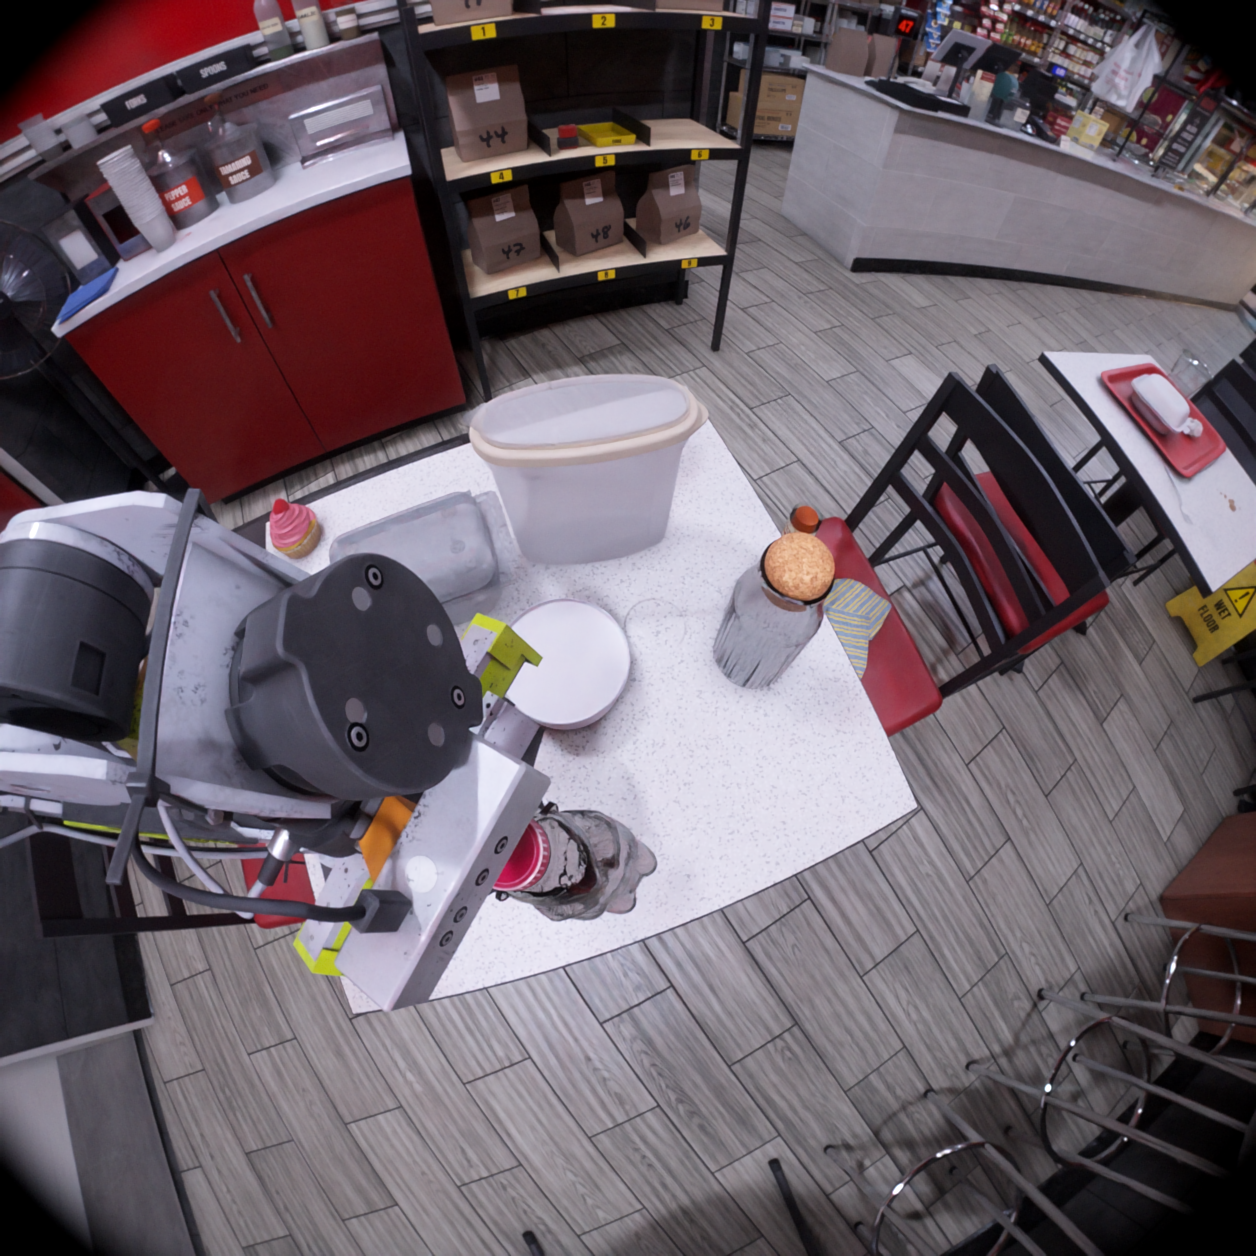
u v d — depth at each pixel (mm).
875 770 501
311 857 458
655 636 557
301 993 983
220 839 262
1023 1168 748
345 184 819
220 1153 755
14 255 646
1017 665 1310
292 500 1553
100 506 93
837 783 497
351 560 124
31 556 83
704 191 2503
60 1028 623
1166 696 1292
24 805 173
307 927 199
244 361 1097
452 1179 808
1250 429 1105
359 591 125
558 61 975
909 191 1732
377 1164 806
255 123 735
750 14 1972
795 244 2239
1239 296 2841
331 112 826
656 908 452
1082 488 563
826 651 552
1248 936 621
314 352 1187
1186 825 1106
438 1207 767
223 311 917
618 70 1040
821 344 1870
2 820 701
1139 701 1288
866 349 1877
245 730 111
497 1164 834
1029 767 1223
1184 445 752
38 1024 579
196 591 113
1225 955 779
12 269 658
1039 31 2134
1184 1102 512
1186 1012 633
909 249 2064
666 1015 1010
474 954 431
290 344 1128
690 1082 939
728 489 633
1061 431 1775
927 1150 811
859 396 1752
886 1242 705
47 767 68
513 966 427
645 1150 862
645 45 978
